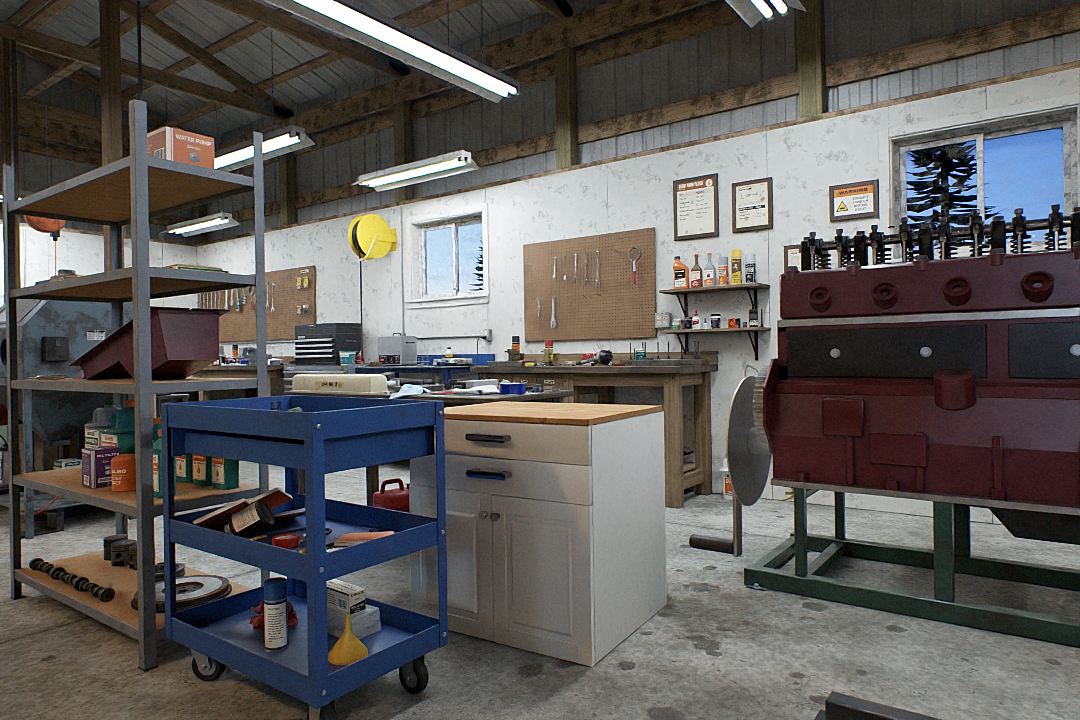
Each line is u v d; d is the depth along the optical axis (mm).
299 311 7537
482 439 2368
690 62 5051
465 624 2461
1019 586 2864
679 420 4408
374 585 3013
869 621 2525
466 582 2457
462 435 2463
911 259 1338
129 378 2884
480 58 6046
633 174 5175
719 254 4788
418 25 6199
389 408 1897
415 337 6333
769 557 3105
